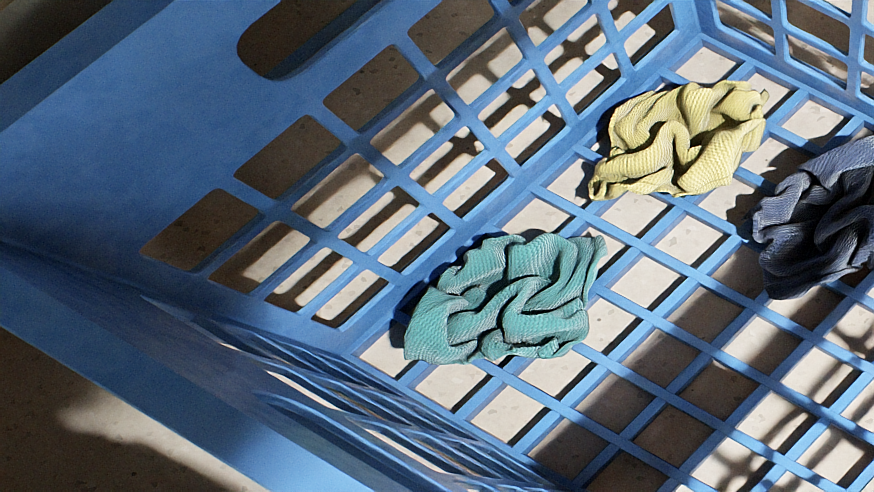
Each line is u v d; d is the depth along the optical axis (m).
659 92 0.608
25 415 0.547
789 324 0.553
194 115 0.346
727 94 0.580
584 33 0.619
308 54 0.380
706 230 0.582
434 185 0.589
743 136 0.548
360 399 0.435
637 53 0.615
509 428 0.547
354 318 0.534
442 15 0.622
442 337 0.512
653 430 0.547
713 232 0.581
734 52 0.603
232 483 0.537
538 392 0.541
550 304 0.540
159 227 0.371
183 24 0.315
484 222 0.567
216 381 0.291
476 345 0.534
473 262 0.539
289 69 0.378
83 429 0.545
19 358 0.556
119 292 0.349
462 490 0.340
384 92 0.606
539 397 0.540
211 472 0.539
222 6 0.322
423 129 0.599
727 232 0.570
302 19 0.620
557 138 0.566
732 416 0.539
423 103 0.604
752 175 0.579
